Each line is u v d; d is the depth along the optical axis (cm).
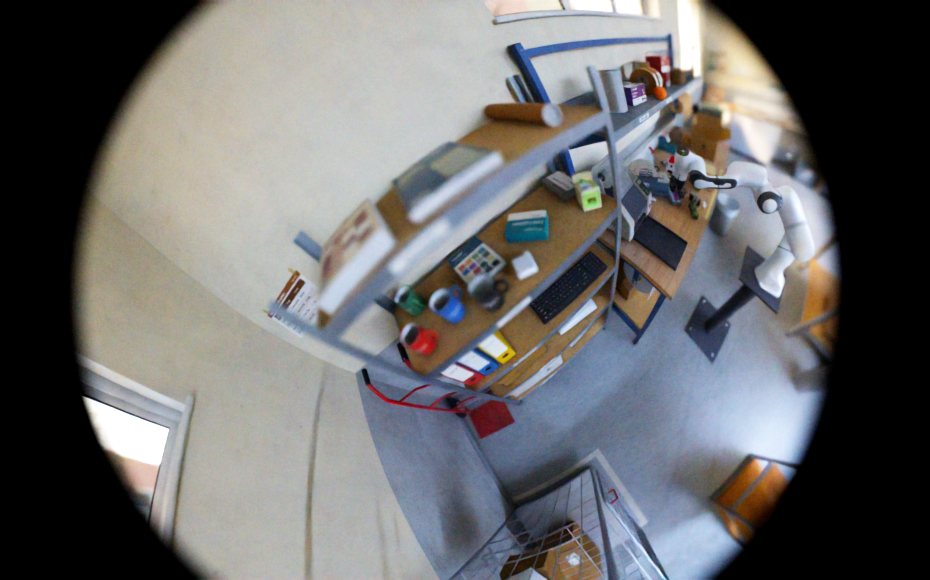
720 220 81.2
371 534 34.9
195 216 28.5
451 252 92.7
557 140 35.9
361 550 26.0
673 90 33.9
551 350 122.1
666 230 72.8
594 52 40.5
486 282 67.8
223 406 29.8
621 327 141.9
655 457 67.4
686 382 80.5
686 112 53.8
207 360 32.4
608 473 84.3
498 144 44.1
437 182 40.3
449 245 90.2
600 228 62.0
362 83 37.1
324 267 47.2
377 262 41.4
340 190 58.2
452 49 37.0
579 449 111.0
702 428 51.3
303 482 36.5
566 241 65.9
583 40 33.4
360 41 25.4
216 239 38.9
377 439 86.8
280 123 32.7
